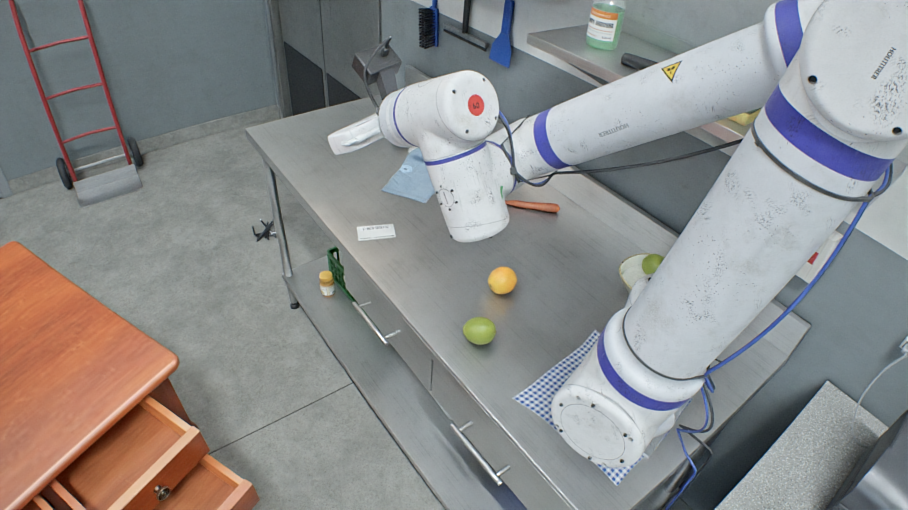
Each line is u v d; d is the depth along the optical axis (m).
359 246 1.406
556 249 1.444
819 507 0.905
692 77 0.628
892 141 0.401
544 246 1.450
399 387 1.912
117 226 2.815
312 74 3.156
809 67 0.394
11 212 2.863
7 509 0.930
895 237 0.938
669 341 0.644
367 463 1.889
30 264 1.470
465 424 1.149
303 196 1.565
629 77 0.714
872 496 0.778
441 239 1.448
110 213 2.900
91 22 2.772
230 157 3.409
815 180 0.446
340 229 1.456
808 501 0.915
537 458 0.975
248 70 3.534
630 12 1.260
